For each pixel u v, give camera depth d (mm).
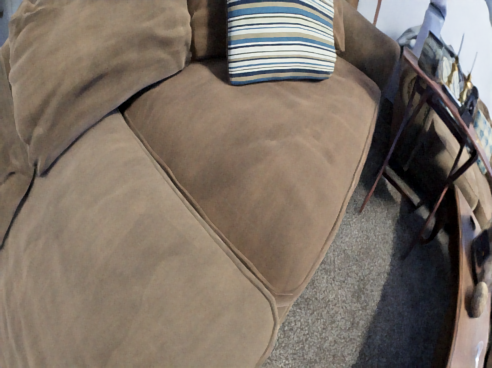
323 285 711
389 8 1113
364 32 675
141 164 354
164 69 455
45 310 156
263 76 491
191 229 300
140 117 494
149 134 471
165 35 385
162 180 349
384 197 958
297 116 466
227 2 413
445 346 253
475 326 189
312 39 464
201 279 247
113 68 310
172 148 434
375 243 810
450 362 180
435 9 308
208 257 277
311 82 589
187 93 482
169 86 511
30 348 94
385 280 715
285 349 585
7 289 110
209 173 393
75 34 203
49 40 155
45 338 131
